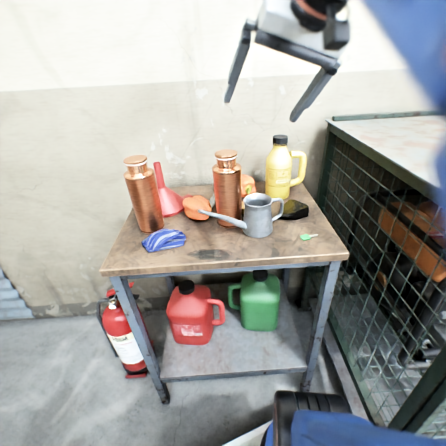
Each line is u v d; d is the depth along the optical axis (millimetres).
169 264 664
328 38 300
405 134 734
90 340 1362
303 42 368
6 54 811
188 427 1025
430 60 99
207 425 1028
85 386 1171
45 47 807
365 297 1412
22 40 794
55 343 1357
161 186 864
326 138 967
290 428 457
